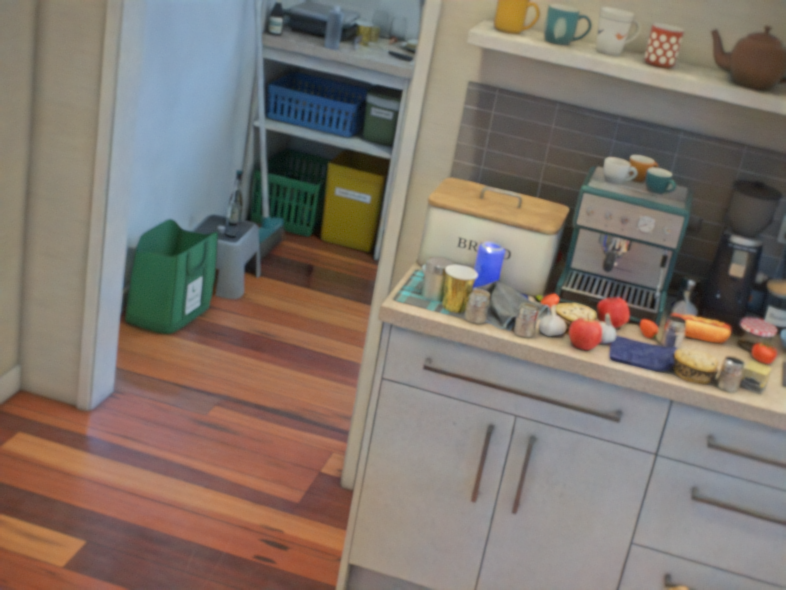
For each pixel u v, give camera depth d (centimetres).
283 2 562.5
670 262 315.8
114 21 352.9
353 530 321.1
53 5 357.7
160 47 448.5
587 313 290.3
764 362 299.5
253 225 519.2
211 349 457.4
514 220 310.2
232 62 522.1
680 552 298.7
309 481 386.2
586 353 288.6
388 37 583.8
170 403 415.9
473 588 317.5
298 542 355.6
